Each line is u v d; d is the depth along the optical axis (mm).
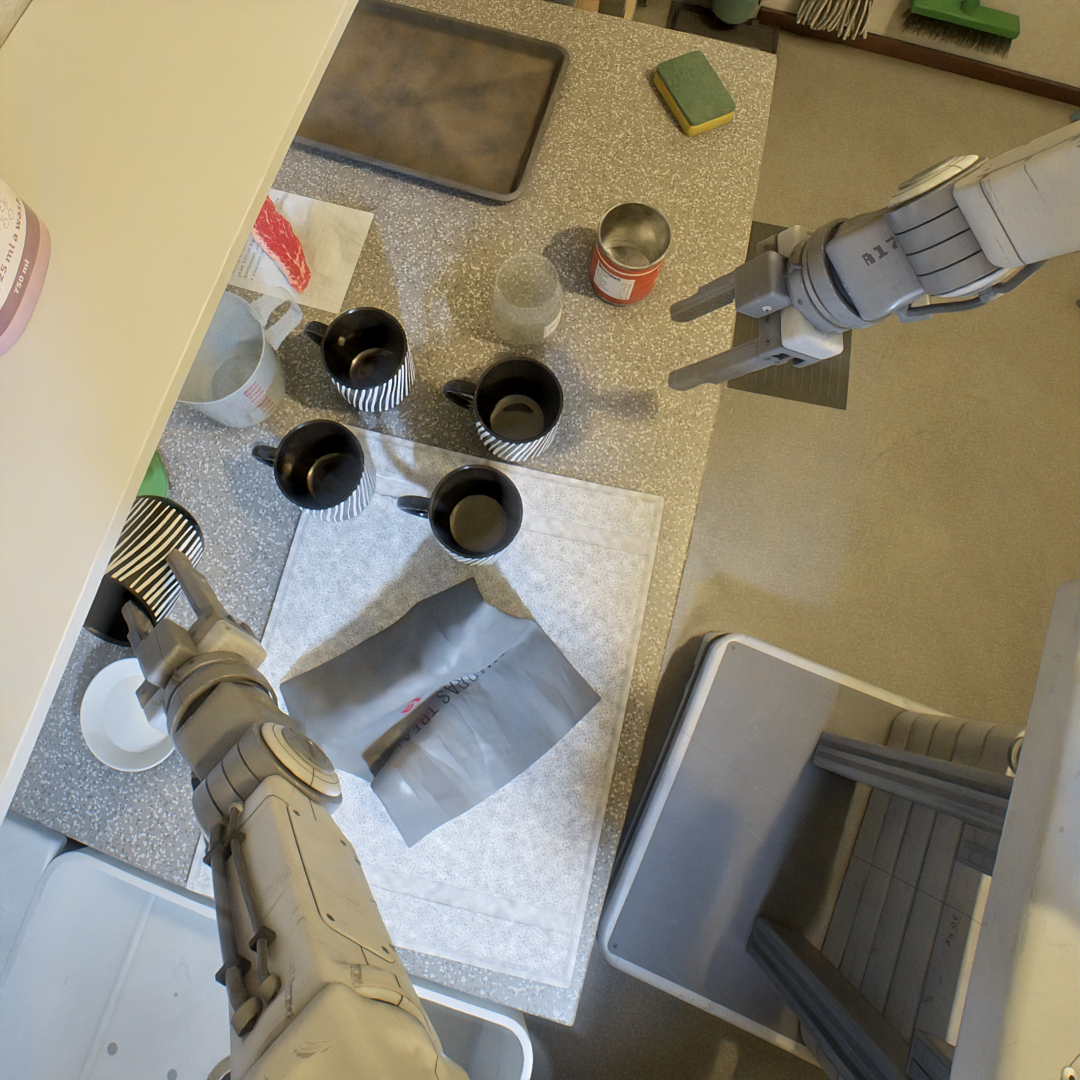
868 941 1031
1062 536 1629
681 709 1376
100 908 824
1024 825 405
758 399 1801
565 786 727
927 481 1701
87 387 489
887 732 1288
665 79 1071
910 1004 885
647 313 959
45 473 464
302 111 594
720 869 1198
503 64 1122
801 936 1126
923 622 1564
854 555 1636
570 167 1050
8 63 605
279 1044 249
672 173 1044
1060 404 1767
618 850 1389
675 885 1189
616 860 1325
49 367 495
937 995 850
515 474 872
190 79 595
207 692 493
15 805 715
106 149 568
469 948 660
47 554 442
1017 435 1739
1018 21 1934
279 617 804
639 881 1194
